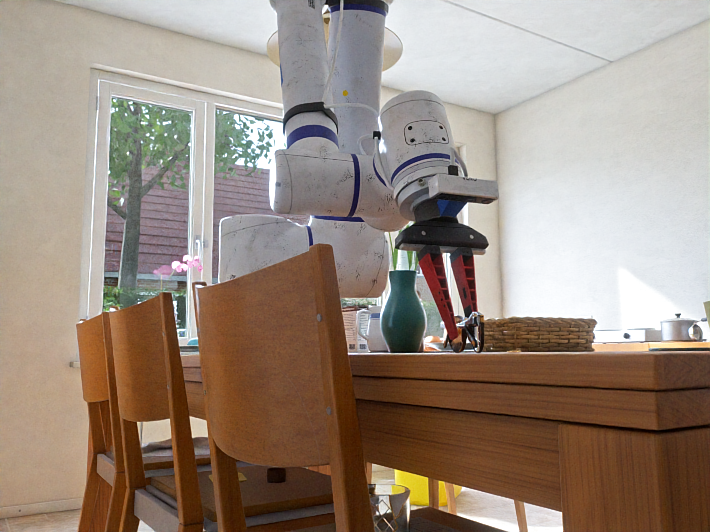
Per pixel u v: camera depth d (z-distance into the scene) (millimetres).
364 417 783
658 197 3827
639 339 3502
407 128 876
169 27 3675
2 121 3186
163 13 3523
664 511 436
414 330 1514
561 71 4295
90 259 3402
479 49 3973
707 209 3570
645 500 446
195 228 3726
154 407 1235
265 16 3563
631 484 456
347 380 684
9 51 3240
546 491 539
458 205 823
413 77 4370
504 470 581
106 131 3519
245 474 1582
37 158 3252
